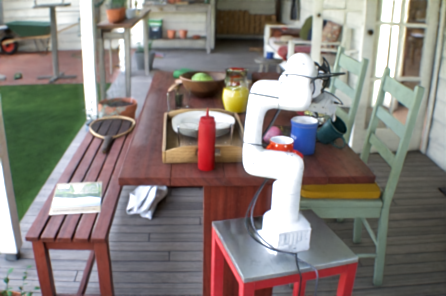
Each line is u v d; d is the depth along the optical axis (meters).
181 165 1.578
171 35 8.374
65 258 2.312
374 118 2.218
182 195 3.019
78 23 8.457
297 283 1.681
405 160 3.632
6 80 6.273
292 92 1.272
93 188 2.052
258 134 1.329
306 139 1.652
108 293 1.821
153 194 2.891
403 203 2.925
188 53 8.310
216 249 1.523
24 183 3.143
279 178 1.318
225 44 9.451
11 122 4.451
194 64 7.301
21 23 8.407
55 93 5.542
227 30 10.081
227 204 1.729
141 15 5.099
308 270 1.282
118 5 4.299
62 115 4.674
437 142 3.588
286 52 5.754
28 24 7.895
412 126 1.823
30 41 8.703
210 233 1.771
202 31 8.806
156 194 2.893
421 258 2.326
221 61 7.583
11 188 2.183
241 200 1.725
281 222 1.353
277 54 6.351
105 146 2.500
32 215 2.719
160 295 2.064
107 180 2.145
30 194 2.987
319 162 1.620
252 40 10.127
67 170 2.244
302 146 1.663
